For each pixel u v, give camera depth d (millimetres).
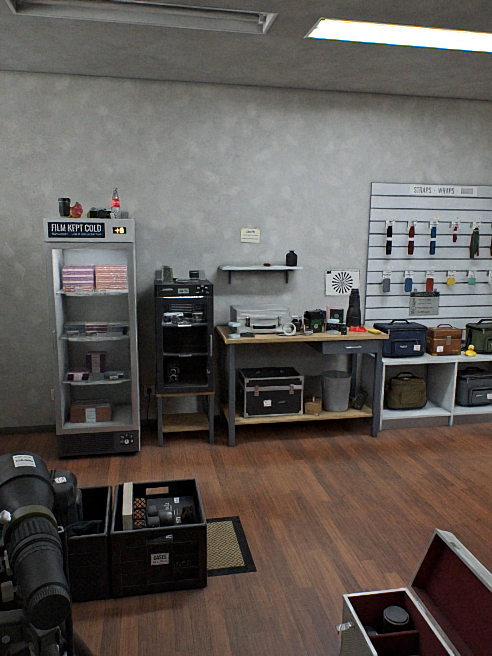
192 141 3813
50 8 2593
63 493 2223
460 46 3013
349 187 4094
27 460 1148
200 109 3783
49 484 1108
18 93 3546
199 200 3898
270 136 3910
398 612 1828
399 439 3923
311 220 4085
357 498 3043
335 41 2921
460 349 4210
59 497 2218
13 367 3866
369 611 1866
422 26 2692
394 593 1870
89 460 3516
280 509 2914
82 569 2163
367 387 4285
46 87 3571
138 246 3876
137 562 2186
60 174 3687
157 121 3744
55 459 3526
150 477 3280
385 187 4123
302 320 4221
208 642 1964
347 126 4005
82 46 3036
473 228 4257
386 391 4315
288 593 2235
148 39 2917
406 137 4107
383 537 2654
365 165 4086
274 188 3986
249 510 2901
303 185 4024
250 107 3846
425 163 4175
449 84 3738
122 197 3793
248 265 4057
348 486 3186
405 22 2651
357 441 3878
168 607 2145
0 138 3575
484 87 3806
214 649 1931
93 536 2127
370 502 2999
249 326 3749
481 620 1614
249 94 3828
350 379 3979
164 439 3883
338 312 3893
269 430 4079
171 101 3737
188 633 2007
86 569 2167
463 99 4138
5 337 3817
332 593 2238
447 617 1743
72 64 3366
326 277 4186
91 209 3390
